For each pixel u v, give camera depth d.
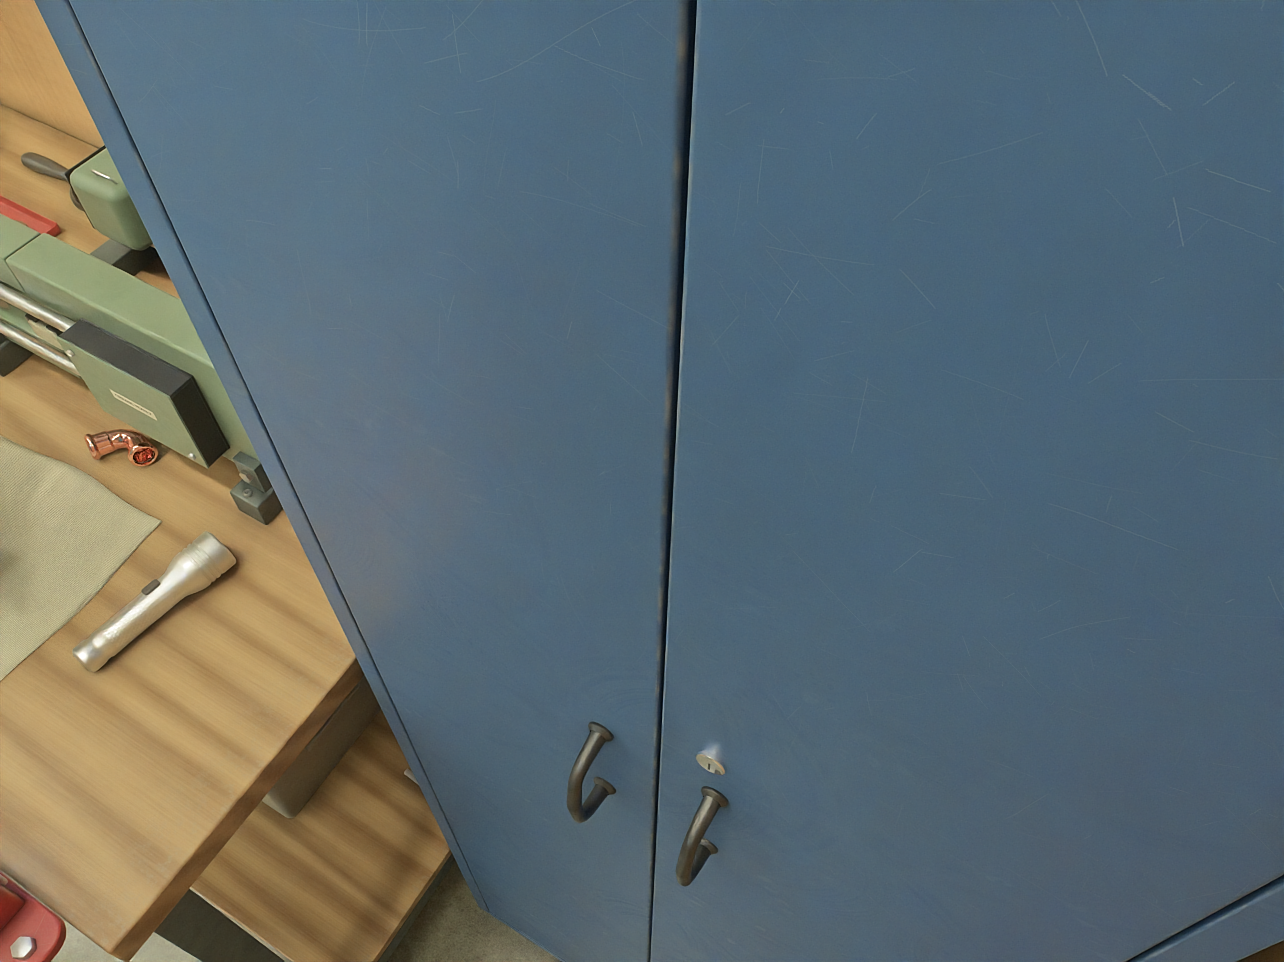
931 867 0.602
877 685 0.483
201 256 0.530
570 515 0.522
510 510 0.554
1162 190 0.244
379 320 0.482
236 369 0.613
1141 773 0.421
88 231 1.354
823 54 0.265
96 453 1.113
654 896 1.004
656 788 0.772
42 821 0.896
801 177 0.296
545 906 1.352
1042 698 0.420
